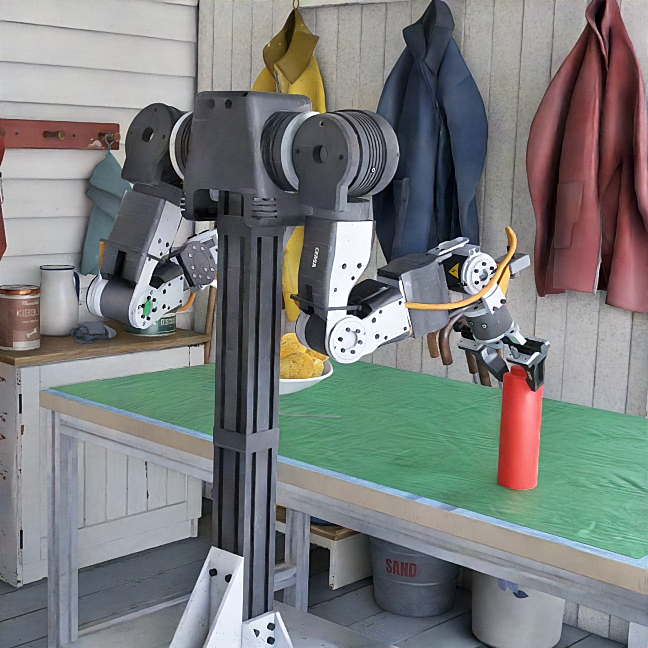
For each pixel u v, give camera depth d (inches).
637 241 105.05
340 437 74.14
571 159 105.35
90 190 134.60
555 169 109.83
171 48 143.74
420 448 72.09
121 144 140.29
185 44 145.33
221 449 60.77
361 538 125.17
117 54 137.85
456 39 118.68
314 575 126.95
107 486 126.72
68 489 86.06
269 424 60.76
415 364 126.24
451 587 117.63
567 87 107.09
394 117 121.86
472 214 117.11
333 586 122.88
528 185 108.68
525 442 63.54
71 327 129.36
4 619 112.73
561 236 105.90
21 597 118.25
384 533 63.66
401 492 62.90
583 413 83.27
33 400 118.09
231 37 141.69
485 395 88.24
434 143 117.49
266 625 61.71
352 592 122.50
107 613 114.98
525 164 114.33
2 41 126.81
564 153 106.55
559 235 106.43
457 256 59.70
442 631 113.40
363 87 127.80
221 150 56.68
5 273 130.83
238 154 55.95
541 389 63.61
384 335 56.41
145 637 65.90
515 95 114.41
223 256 59.00
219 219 58.83
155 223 60.61
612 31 103.49
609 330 109.60
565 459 70.66
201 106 57.30
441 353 97.80
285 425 76.80
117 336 130.36
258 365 59.15
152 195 60.99
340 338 54.86
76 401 81.96
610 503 62.08
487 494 62.96
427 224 117.26
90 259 135.37
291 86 129.24
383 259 128.07
